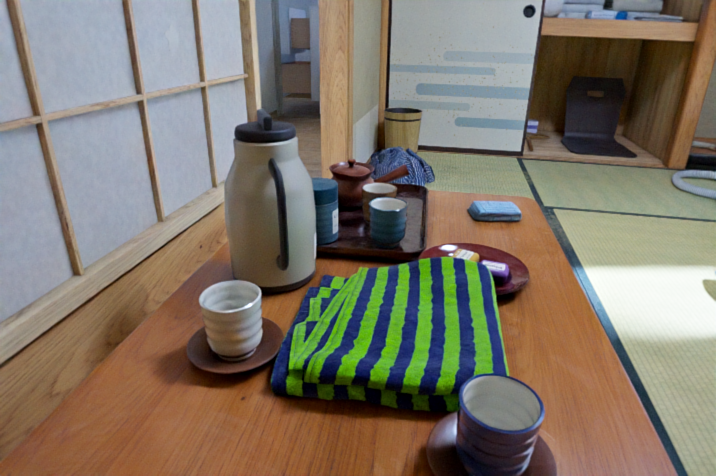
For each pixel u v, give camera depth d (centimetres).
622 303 126.7
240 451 41.1
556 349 55.3
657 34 242.8
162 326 58.4
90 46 61.6
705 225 181.0
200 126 91.9
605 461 40.4
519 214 92.1
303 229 63.9
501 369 46.1
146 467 39.3
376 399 45.9
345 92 190.7
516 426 39.6
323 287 65.5
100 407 45.5
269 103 375.3
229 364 50.4
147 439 42.1
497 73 260.5
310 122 371.2
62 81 57.7
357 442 42.3
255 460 40.3
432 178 227.2
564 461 40.5
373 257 75.6
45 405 57.7
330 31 182.2
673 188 225.7
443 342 51.0
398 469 39.7
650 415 88.6
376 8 243.7
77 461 39.6
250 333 50.3
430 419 45.0
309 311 59.0
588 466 40.0
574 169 254.2
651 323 117.8
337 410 45.9
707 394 93.9
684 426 86.0
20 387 53.8
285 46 489.2
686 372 100.3
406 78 271.5
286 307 63.0
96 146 64.7
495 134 274.1
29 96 53.0
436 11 254.0
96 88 63.6
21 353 53.6
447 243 82.9
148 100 75.1
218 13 94.1
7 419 52.2
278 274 64.4
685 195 215.8
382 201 81.4
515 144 274.1
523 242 83.8
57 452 40.3
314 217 66.4
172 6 78.7
